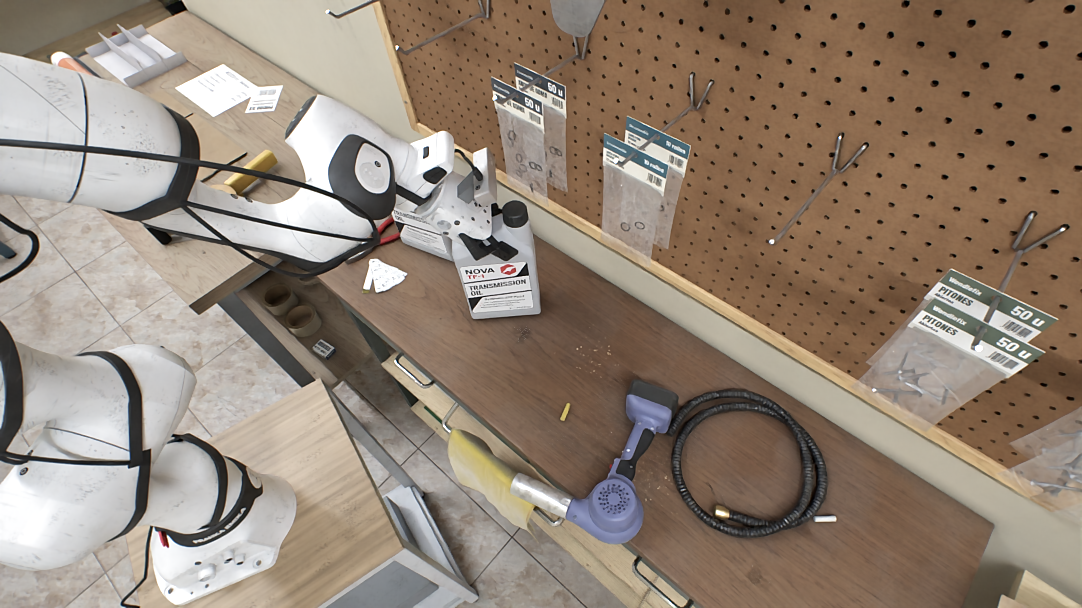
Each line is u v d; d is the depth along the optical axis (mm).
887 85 478
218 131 1336
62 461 526
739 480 847
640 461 869
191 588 816
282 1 1224
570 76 735
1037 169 445
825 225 620
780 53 523
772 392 928
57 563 537
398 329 1030
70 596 1543
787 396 923
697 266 824
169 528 702
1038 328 448
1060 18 376
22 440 1820
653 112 679
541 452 884
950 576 761
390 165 656
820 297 698
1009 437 645
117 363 583
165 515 654
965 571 764
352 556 842
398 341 1015
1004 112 434
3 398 472
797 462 859
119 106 435
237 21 1491
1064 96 403
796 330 771
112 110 429
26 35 2854
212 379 1925
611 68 677
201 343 2013
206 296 1062
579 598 1492
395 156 697
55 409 511
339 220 623
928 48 440
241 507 763
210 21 1640
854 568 771
